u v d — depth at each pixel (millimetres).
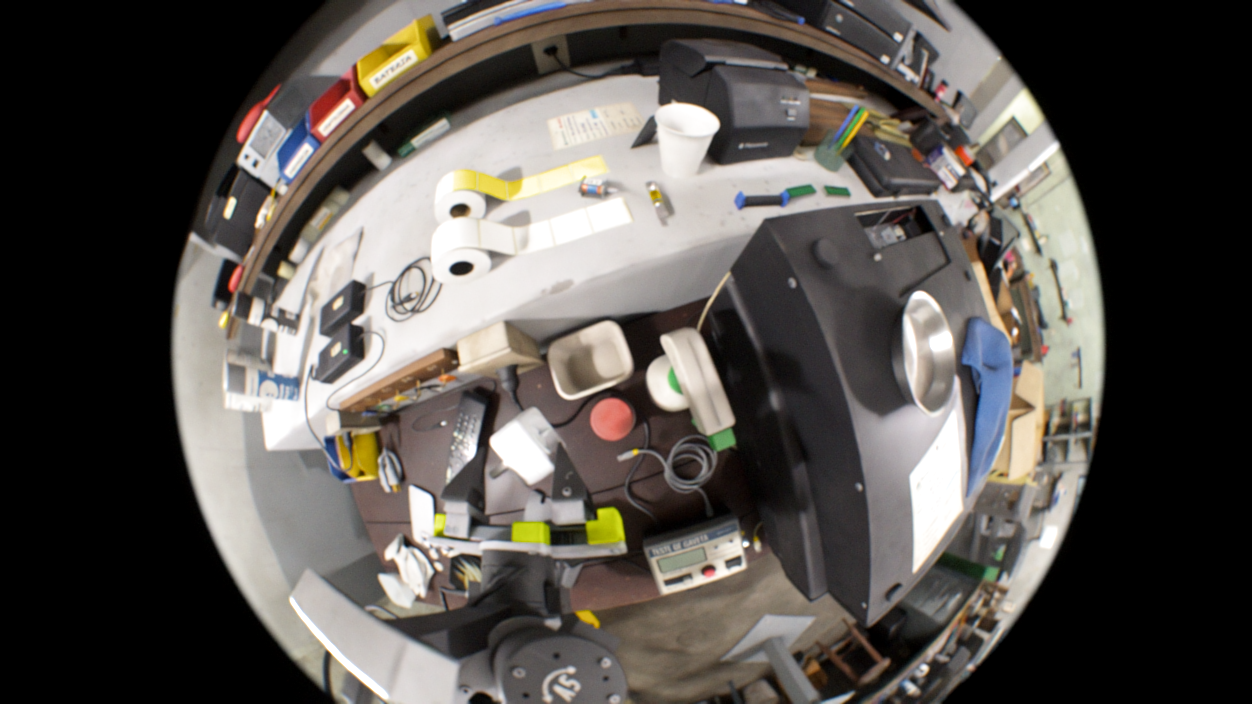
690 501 393
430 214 292
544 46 297
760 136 245
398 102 156
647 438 408
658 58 332
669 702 744
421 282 270
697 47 180
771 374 233
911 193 300
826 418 166
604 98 337
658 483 400
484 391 427
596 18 166
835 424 156
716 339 332
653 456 409
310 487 331
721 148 265
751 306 231
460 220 216
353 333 233
